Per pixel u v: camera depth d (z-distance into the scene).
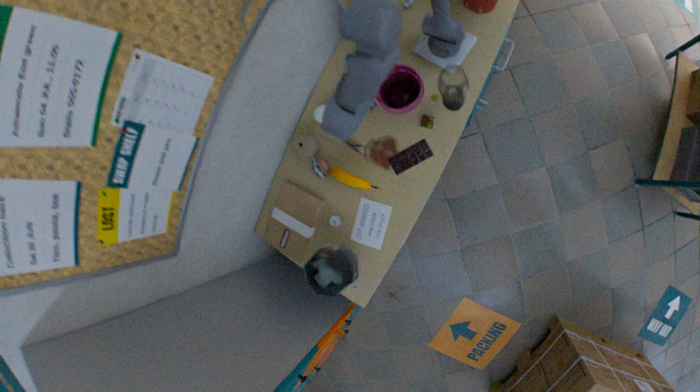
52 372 0.169
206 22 0.432
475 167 1.609
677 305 1.059
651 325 1.135
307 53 0.805
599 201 1.366
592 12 1.348
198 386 0.448
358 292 0.880
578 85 1.411
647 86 1.235
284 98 0.821
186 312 0.655
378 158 0.867
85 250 0.342
